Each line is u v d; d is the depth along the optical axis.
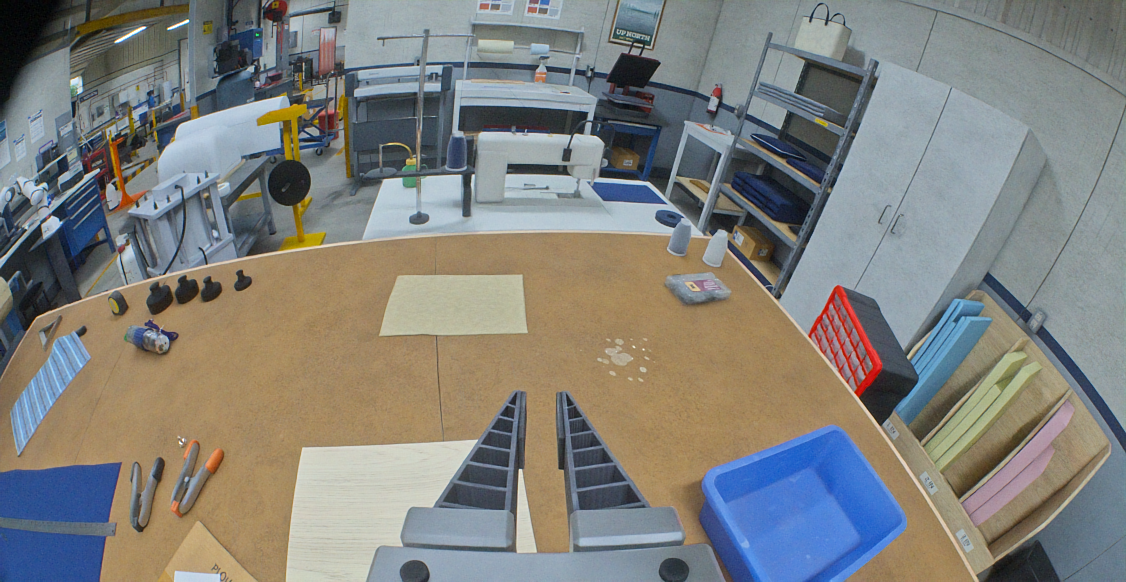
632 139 3.913
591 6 2.809
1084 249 1.035
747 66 3.003
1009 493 1.251
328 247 1.019
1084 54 0.626
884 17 1.672
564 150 1.321
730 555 0.602
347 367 0.741
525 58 3.027
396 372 0.765
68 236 1.033
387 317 0.864
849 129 1.848
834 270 2.166
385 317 0.863
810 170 2.285
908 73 1.387
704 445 0.807
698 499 0.715
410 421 0.696
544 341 0.921
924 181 1.514
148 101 5.057
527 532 0.599
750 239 3.066
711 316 1.136
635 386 0.882
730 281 1.311
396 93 2.709
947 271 1.505
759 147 2.640
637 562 0.081
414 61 2.671
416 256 1.061
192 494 0.433
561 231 1.315
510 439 0.133
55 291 1.123
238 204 2.583
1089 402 1.093
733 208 3.363
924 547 0.710
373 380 0.737
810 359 1.102
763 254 3.131
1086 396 1.110
